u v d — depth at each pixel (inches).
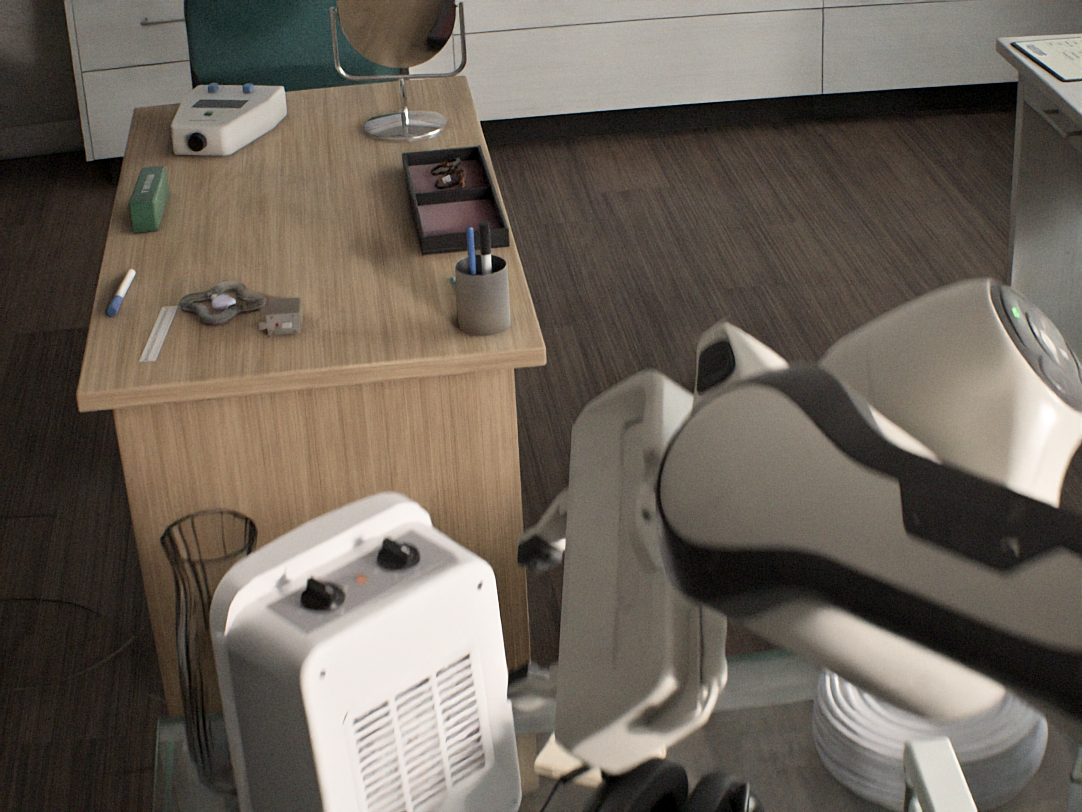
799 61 198.03
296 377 93.19
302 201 112.50
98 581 130.53
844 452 25.88
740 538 26.37
